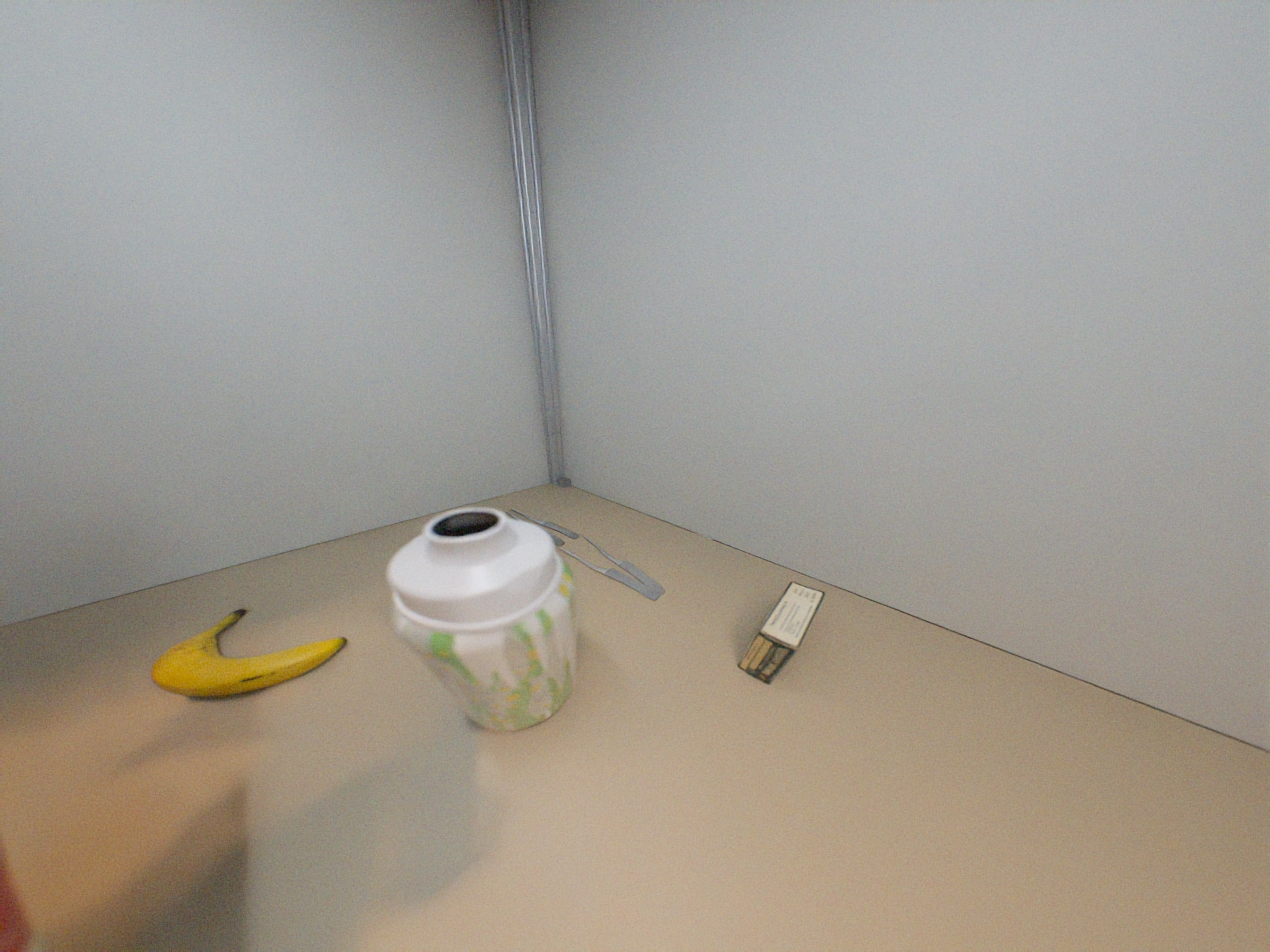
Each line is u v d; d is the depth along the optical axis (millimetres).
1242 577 229
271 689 287
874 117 244
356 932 166
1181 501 231
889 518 362
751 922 171
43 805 210
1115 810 219
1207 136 174
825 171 274
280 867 186
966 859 195
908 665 326
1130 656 284
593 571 466
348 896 177
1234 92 166
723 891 181
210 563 440
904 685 305
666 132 336
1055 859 196
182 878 181
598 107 369
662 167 353
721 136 308
